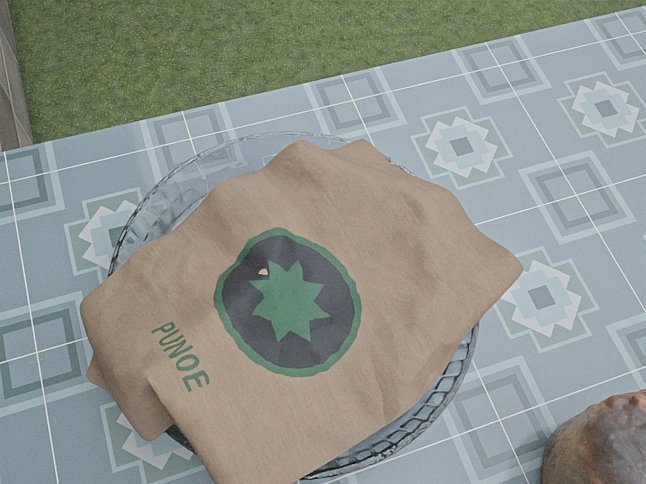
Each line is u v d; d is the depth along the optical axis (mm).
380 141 584
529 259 538
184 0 1829
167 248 453
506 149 589
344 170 471
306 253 457
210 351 382
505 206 561
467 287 445
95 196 539
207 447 362
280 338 414
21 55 1702
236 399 381
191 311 407
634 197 574
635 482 373
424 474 455
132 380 369
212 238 459
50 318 489
